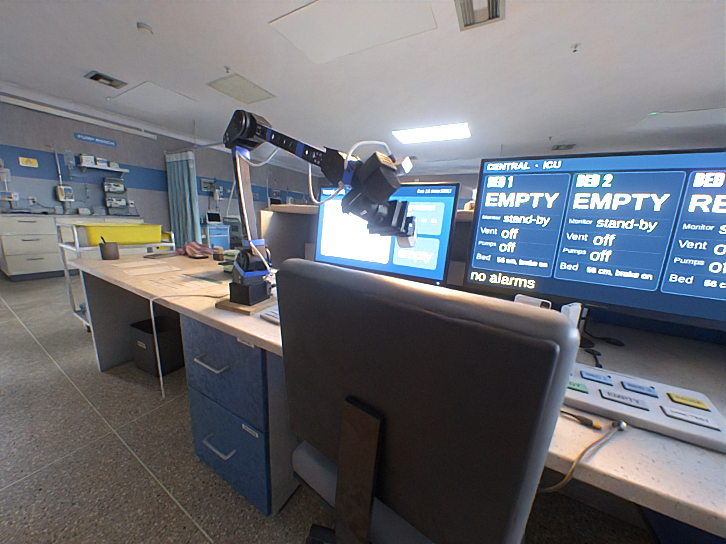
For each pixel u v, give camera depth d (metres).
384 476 0.348
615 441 0.369
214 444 0.906
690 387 0.511
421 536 0.412
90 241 1.763
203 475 0.984
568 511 0.923
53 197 3.693
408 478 0.321
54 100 3.540
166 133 4.814
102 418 1.218
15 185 3.372
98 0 1.821
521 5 1.696
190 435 1.159
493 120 3.606
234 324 0.695
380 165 0.439
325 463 0.529
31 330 2.008
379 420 0.313
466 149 5.074
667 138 3.806
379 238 0.856
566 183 0.602
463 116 3.536
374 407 0.329
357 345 0.321
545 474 1.005
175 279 1.107
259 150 6.073
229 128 0.710
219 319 0.722
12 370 1.515
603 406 0.418
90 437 1.111
